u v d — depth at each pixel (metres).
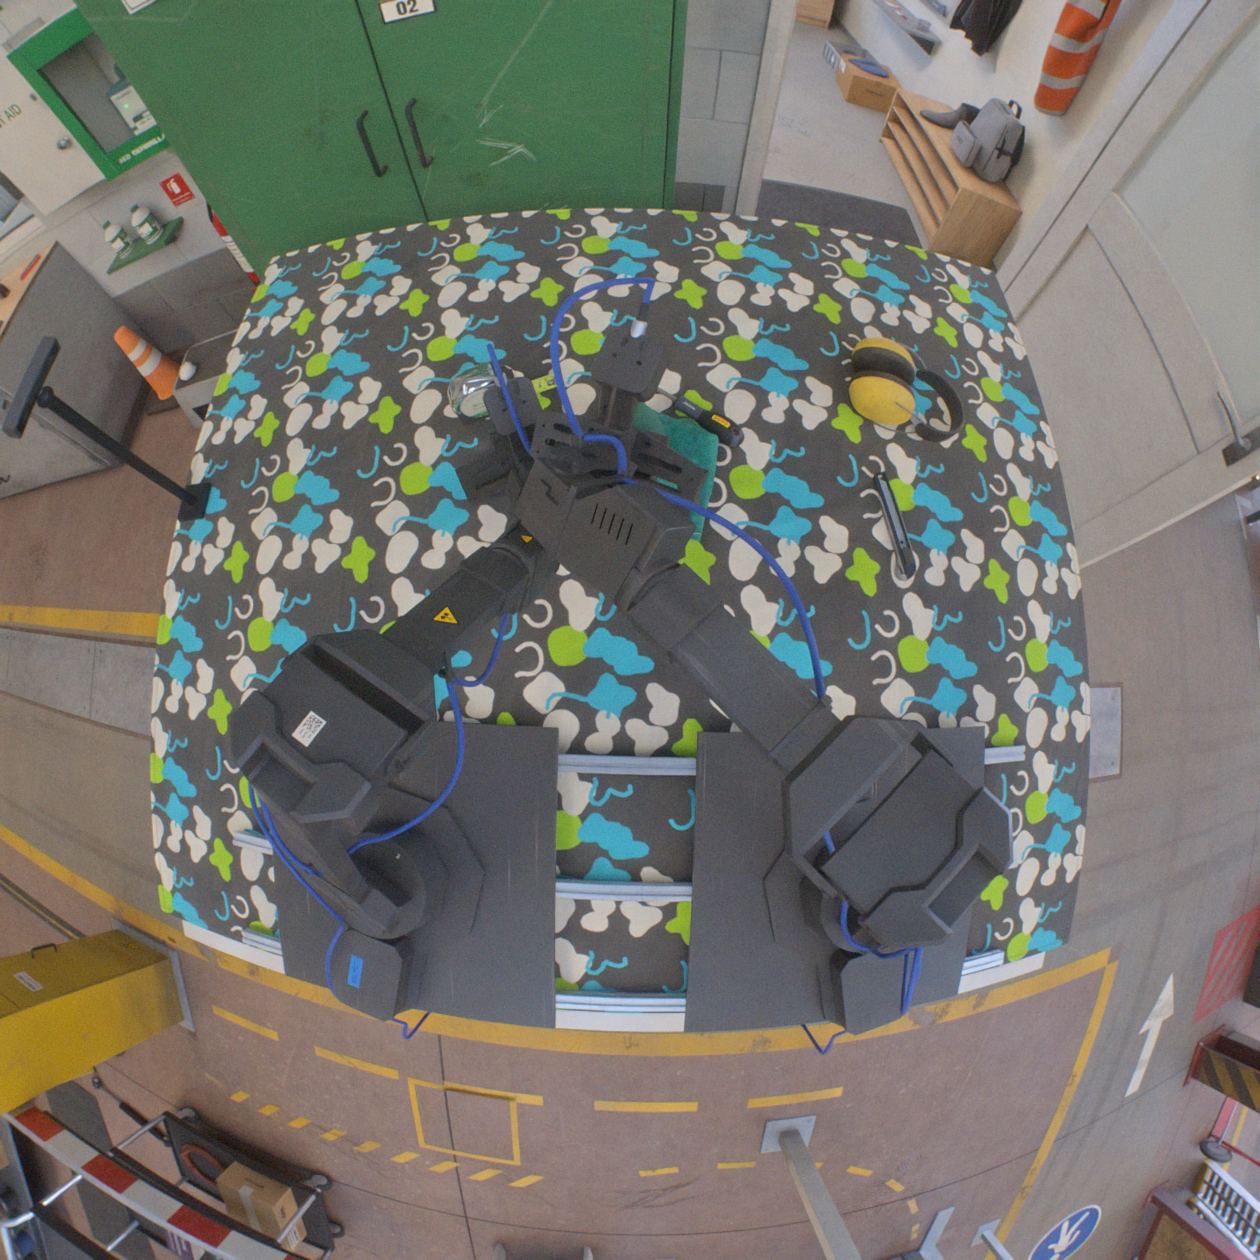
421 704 0.351
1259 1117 1.000
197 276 1.427
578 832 0.691
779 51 0.805
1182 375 0.810
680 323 0.821
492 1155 1.286
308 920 0.637
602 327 0.819
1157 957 1.352
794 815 0.304
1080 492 1.369
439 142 0.775
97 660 1.575
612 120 0.754
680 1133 1.317
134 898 1.412
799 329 0.822
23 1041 0.553
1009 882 0.670
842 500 0.769
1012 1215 1.097
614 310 0.826
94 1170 0.436
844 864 0.289
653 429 0.595
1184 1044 1.222
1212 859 1.418
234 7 0.324
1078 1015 1.335
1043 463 0.789
